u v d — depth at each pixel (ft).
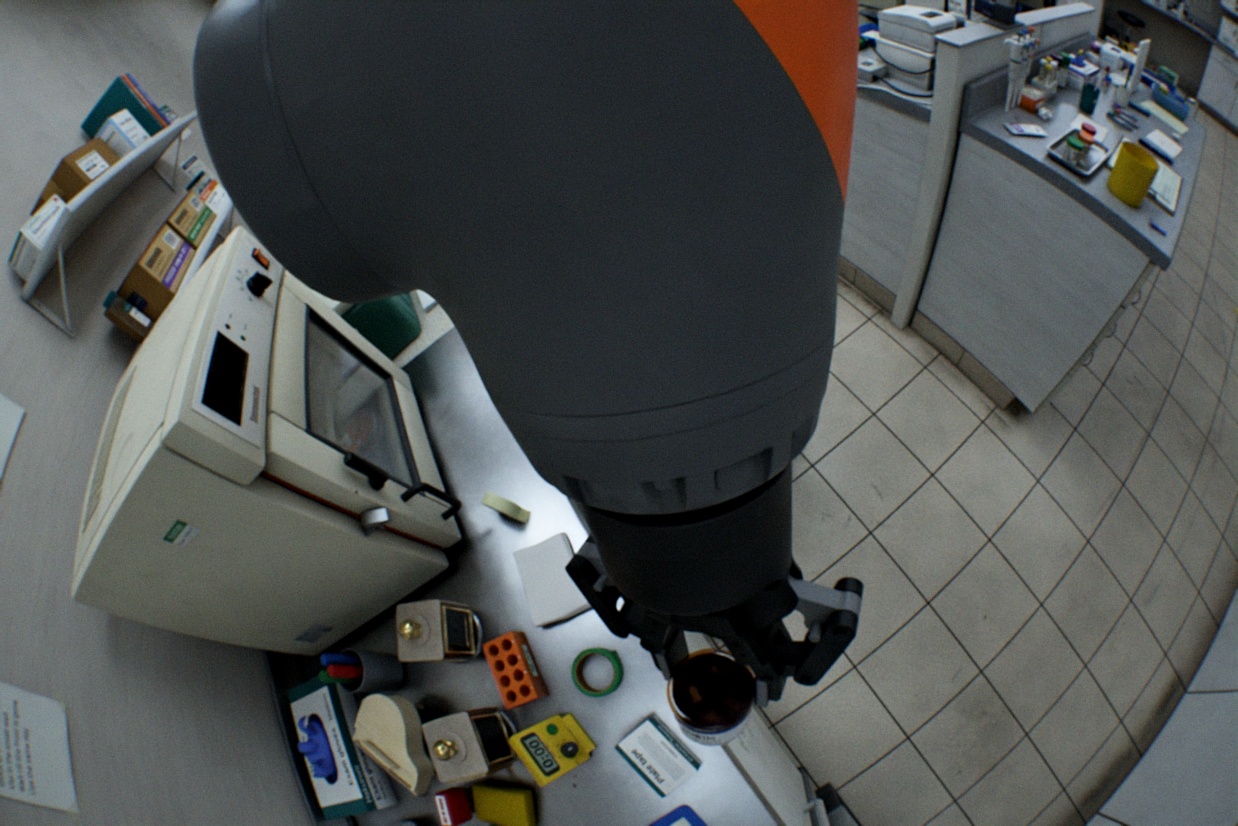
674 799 1.335
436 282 0.277
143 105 1.841
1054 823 1.877
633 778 1.418
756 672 0.613
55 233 0.995
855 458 4.607
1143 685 2.134
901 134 3.312
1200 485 2.658
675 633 0.754
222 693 1.452
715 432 0.299
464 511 2.239
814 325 0.300
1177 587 2.384
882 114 3.336
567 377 0.283
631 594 0.485
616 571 0.479
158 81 2.823
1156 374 3.500
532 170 0.193
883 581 3.918
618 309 0.249
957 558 3.747
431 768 1.464
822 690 3.606
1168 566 2.557
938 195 3.339
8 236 0.812
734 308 0.256
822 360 0.328
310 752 1.479
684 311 0.251
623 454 0.310
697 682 0.687
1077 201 2.110
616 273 0.236
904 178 3.663
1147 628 2.411
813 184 0.238
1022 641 3.080
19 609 0.539
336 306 2.681
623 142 0.188
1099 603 2.851
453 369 2.768
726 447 0.310
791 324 0.281
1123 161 1.659
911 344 5.002
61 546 0.930
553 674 1.720
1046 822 1.934
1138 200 1.724
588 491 0.378
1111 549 3.029
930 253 4.075
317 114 0.167
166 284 1.868
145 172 2.472
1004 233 2.995
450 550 2.152
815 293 0.286
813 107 0.210
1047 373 3.323
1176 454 2.995
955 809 2.489
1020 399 3.875
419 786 1.380
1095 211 2.000
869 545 4.135
